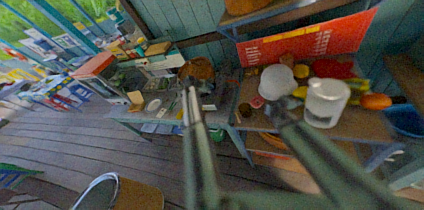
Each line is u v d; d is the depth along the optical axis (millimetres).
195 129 528
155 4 1279
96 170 2395
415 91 839
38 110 5050
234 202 364
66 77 3731
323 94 628
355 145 991
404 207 289
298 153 433
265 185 1417
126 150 2429
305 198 445
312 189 1295
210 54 1514
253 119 934
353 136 703
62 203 2241
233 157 1701
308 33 949
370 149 1344
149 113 1499
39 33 5397
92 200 1270
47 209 2278
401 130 1123
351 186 324
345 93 605
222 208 350
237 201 367
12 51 6750
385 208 272
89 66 1528
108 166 2353
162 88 1679
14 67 8227
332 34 926
